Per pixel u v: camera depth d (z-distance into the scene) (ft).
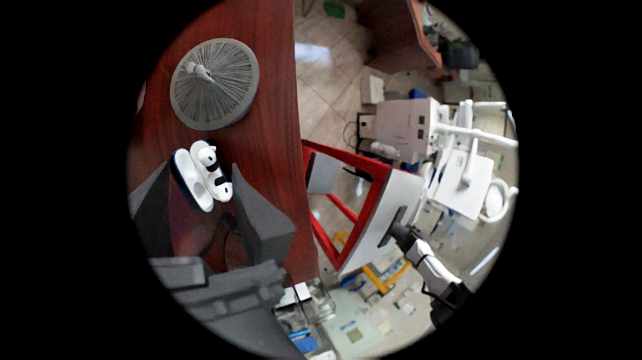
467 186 1.327
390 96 3.975
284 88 0.397
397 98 3.743
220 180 0.240
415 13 1.140
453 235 8.394
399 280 8.947
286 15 0.270
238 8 0.175
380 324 5.127
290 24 0.297
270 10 0.234
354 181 5.073
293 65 0.377
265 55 0.319
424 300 5.766
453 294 0.239
